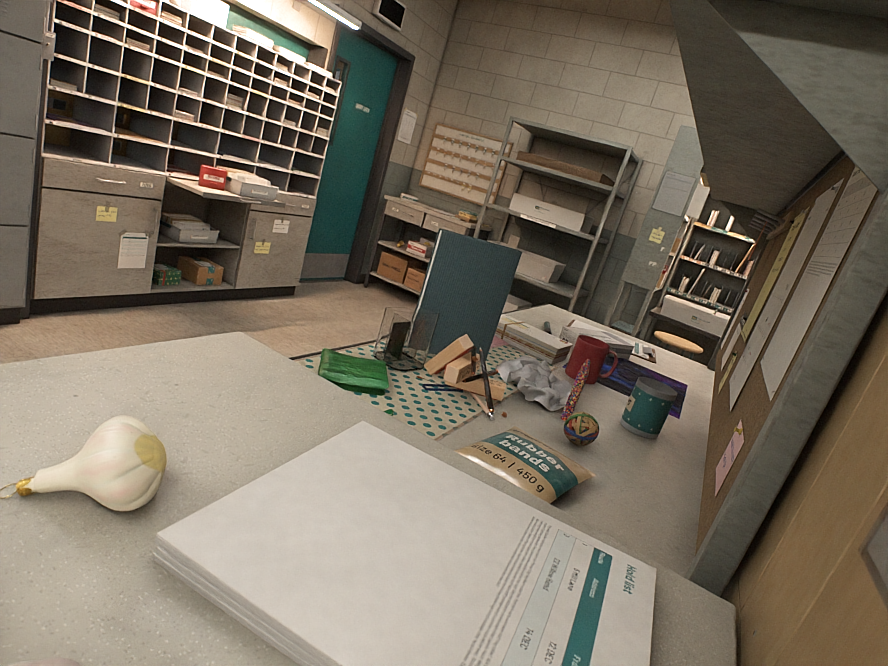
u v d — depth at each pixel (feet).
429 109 16.334
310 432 1.567
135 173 8.690
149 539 1.017
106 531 1.003
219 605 0.921
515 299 15.307
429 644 0.912
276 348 9.985
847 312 1.312
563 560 1.246
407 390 2.965
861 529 0.931
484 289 3.618
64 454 1.164
